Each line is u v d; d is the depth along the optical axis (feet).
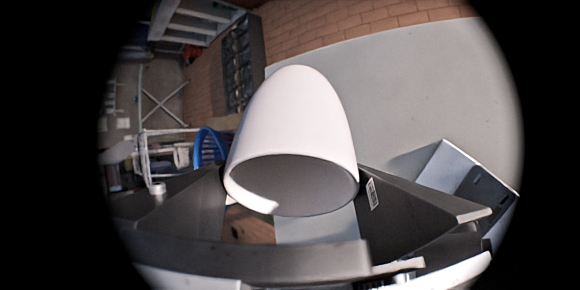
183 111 10.524
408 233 0.220
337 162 0.302
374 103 0.987
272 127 0.312
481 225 0.633
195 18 6.000
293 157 0.588
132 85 7.932
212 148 3.385
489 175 0.614
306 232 1.381
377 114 0.983
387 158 0.971
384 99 0.950
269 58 5.142
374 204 0.321
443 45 0.725
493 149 0.640
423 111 0.834
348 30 3.604
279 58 4.895
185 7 4.725
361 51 0.993
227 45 5.743
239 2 4.736
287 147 0.285
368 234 0.335
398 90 0.899
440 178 0.781
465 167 0.705
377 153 1.003
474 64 0.651
